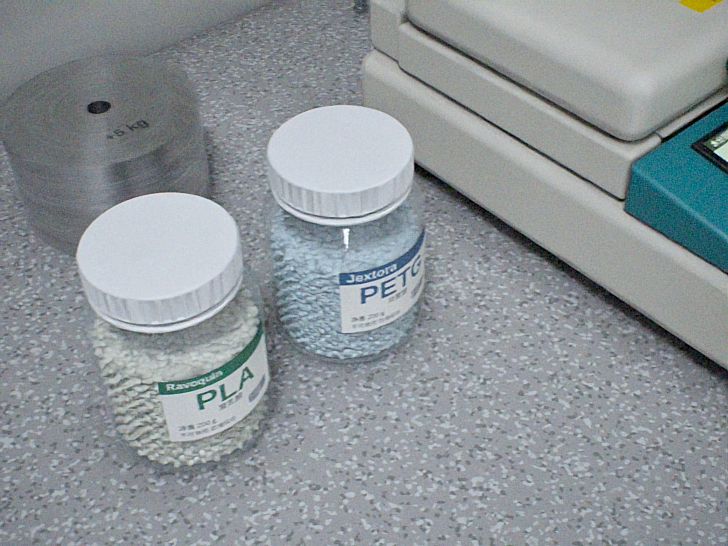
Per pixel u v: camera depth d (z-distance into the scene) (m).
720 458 0.491
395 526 0.469
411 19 0.579
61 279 0.591
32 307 0.575
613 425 0.507
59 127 0.584
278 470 0.492
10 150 0.573
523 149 0.554
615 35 0.500
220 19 0.791
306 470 0.492
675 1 0.521
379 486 0.484
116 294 0.421
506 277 0.583
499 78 0.547
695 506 0.472
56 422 0.516
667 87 0.485
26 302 0.578
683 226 0.486
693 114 0.520
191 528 0.471
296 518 0.473
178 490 0.485
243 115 0.702
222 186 0.648
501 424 0.509
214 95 0.720
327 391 0.526
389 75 0.613
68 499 0.483
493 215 0.621
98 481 0.490
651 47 0.491
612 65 0.485
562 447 0.498
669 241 0.501
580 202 0.532
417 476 0.488
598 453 0.495
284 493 0.483
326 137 0.494
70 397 0.528
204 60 0.753
